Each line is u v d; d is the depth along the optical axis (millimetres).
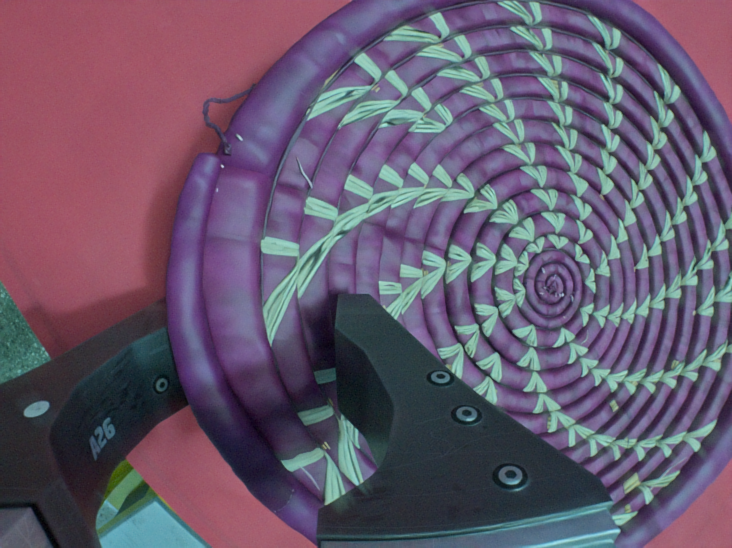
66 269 131
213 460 145
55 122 128
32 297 127
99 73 132
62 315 131
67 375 71
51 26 127
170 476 141
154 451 139
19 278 126
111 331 91
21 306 126
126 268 138
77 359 77
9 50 123
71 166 131
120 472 688
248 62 147
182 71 141
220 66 145
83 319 133
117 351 83
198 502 143
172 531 407
